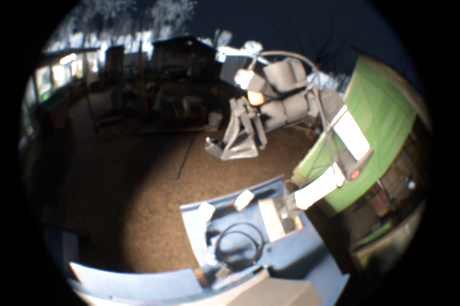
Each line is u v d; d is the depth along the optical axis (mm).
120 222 630
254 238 364
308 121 5207
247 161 1765
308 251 312
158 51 6075
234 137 207
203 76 8930
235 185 1367
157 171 1209
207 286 241
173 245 686
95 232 407
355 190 807
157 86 3328
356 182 802
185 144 1700
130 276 104
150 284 118
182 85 4692
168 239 713
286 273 238
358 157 177
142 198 906
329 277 161
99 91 2650
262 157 1942
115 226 576
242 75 161
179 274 172
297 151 2501
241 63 1992
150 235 678
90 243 292
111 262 304
